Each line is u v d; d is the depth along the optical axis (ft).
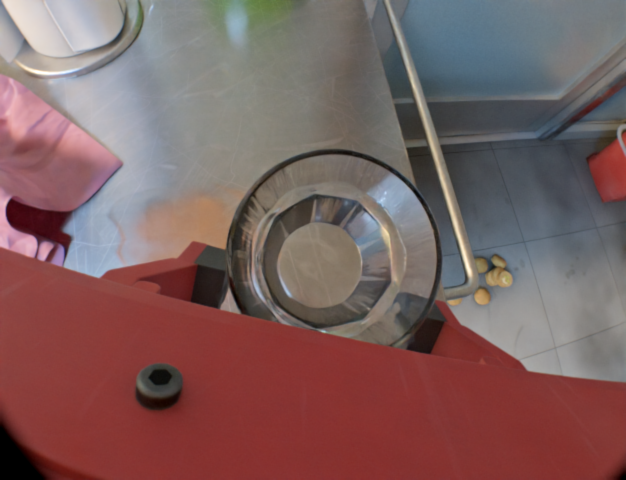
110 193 0.916
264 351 0.188
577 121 4.756
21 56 0.984
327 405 0.164
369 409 0.169
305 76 1.154
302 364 0.187
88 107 0.991
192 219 0.928
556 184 4.639
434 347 0.353
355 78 1.185
